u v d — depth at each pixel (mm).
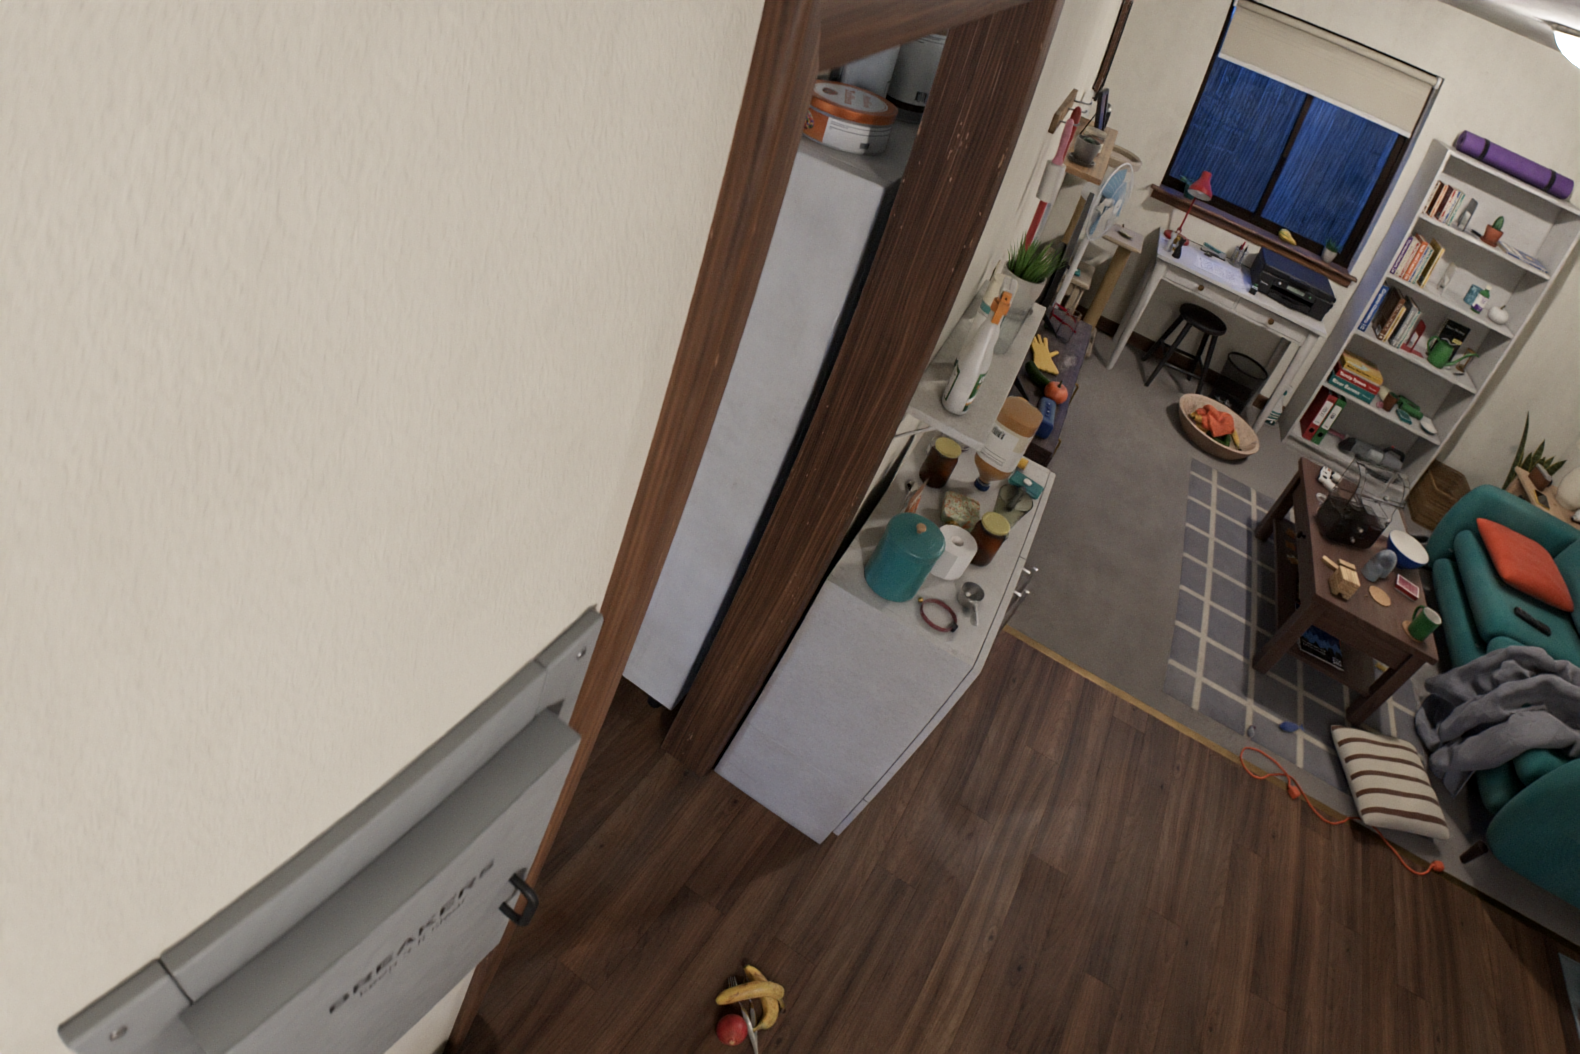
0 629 166
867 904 1718
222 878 295
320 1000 346
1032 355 3177
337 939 344
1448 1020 1179
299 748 296
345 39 178
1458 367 2978
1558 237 2486
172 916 278
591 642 488
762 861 1828
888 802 1977
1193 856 1748
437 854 392
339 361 222
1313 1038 1236
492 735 429
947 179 1218
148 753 225
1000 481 1945
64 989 240
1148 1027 1353
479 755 429
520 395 306
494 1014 1462
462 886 437
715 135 341
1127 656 2419
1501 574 2107
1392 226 3139
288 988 318
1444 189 2789
